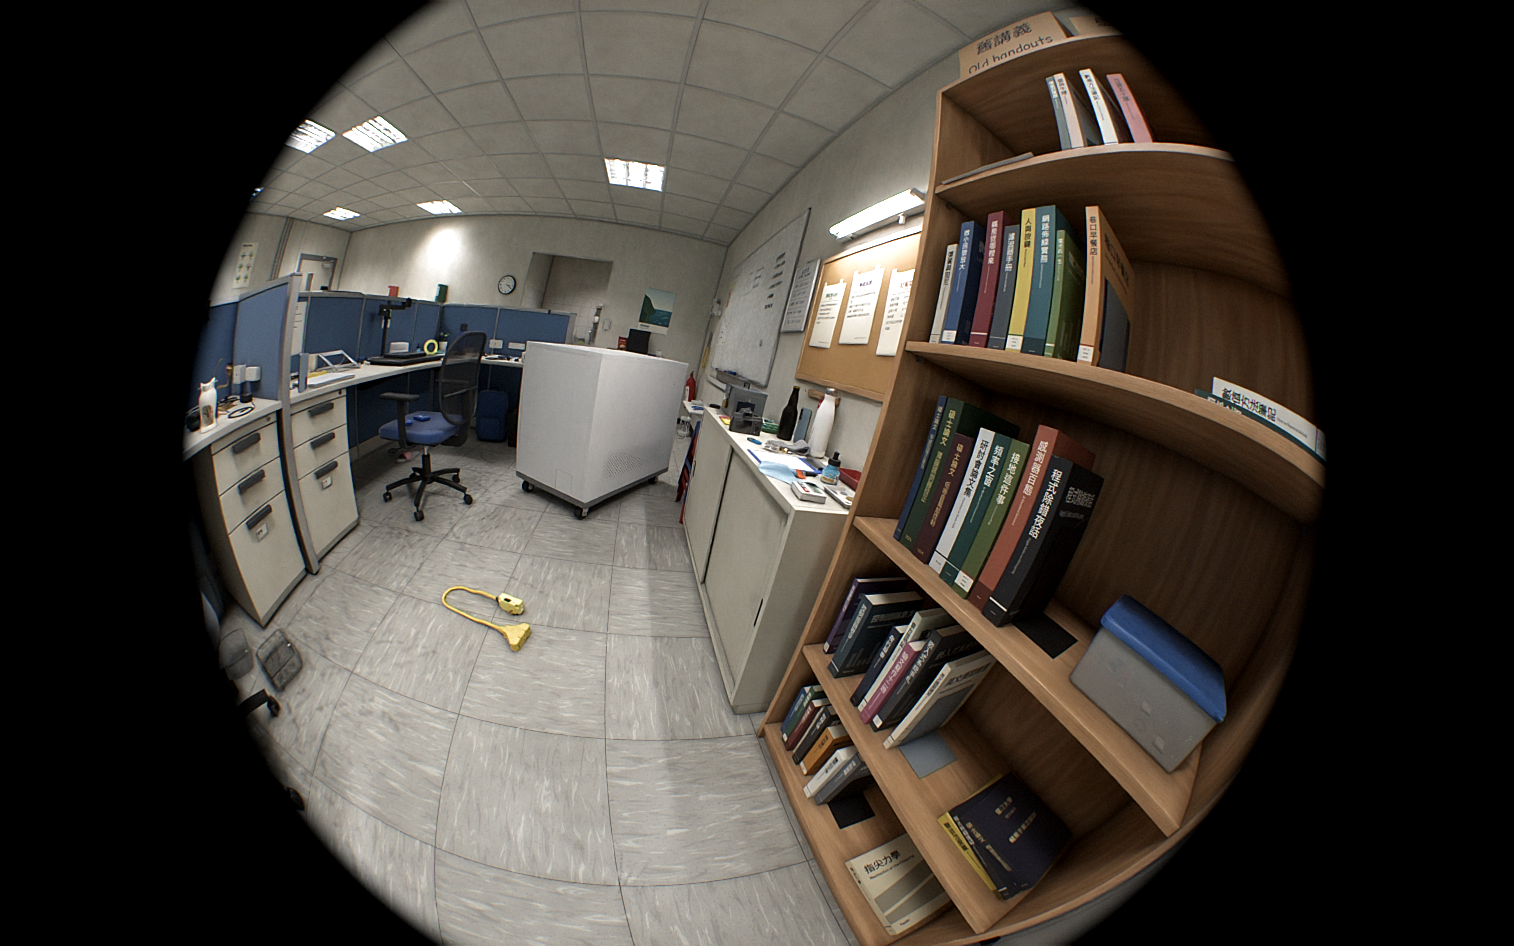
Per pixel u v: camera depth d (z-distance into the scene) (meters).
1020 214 0.408
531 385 1.731
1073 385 0.309
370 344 1.352
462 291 3.393
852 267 1.279
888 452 0.636
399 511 1.253
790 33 0.677
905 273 0.967
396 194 1.657
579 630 1.109
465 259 3.235
